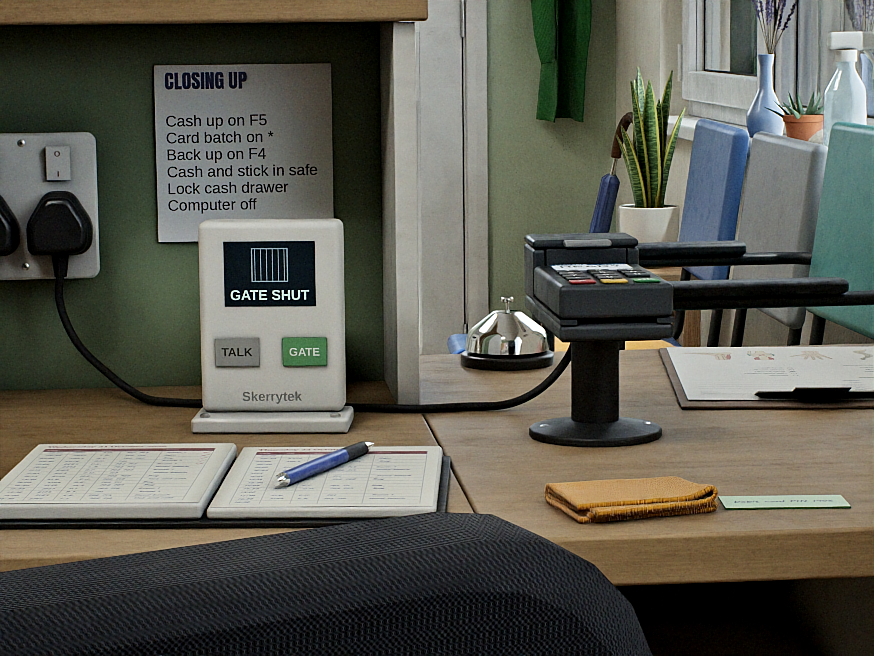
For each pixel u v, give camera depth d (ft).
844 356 6.723
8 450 5.442
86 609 2.004
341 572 2.134
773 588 6.644
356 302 6.405
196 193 6.306
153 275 6.337
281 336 5.665
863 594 5.819
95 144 6.153
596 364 5.482
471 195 18.235
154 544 4.451
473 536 2.228
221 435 5.610
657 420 5.756
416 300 5.940
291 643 2.098
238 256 5.640
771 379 6.306
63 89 6.242
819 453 5.302
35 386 6.346
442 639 2.186
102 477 4.861
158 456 5.088
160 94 6.259
